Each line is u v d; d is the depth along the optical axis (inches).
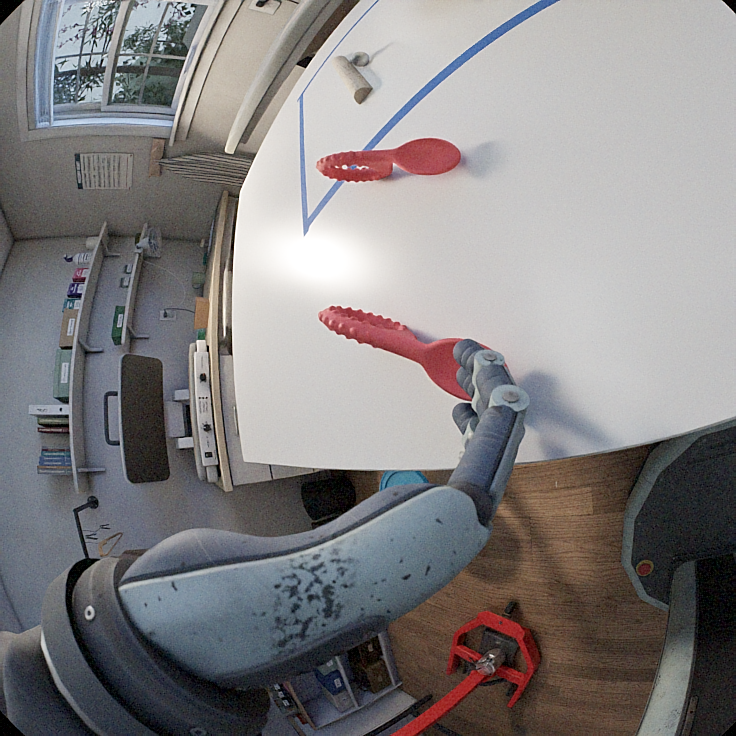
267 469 46.42
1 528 16.81
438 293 6.95
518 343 5.32
